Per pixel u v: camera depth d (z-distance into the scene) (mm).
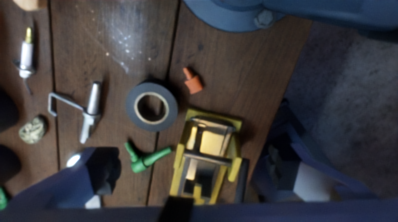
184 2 217
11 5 239
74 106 283
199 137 252
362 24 103
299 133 856
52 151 316
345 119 1205
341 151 1285
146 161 290
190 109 263
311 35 1051
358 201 68
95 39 246
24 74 257
